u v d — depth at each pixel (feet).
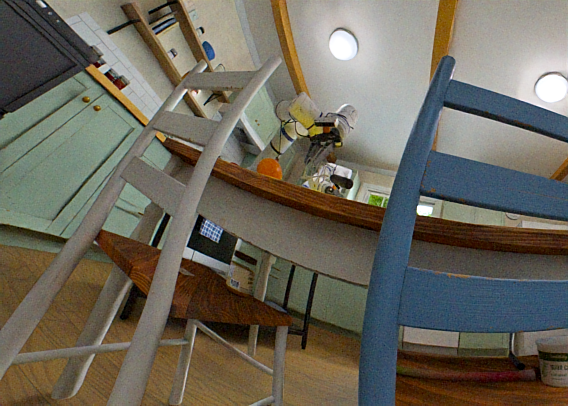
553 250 1.529
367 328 0.451
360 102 7.363
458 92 1.000
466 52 5.943
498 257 1.523
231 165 0.961
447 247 1.462
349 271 1.156
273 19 4.043
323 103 7.269
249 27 3.884
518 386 0.838
